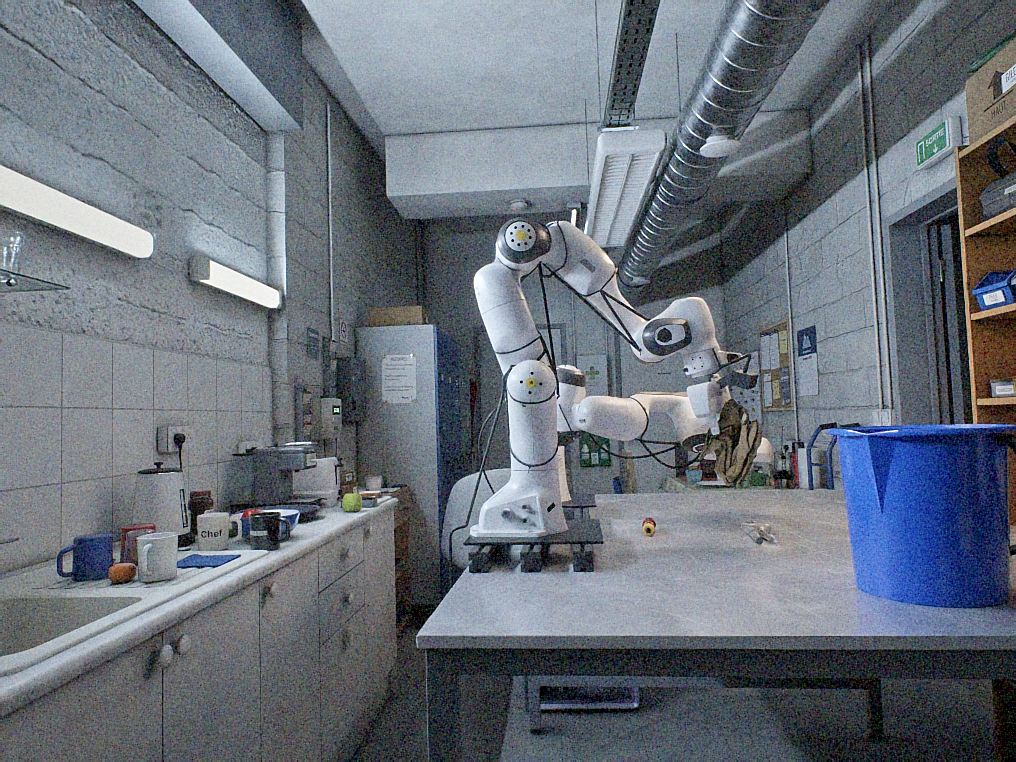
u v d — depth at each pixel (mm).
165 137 2316
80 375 1840
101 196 1973
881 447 1034
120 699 1109
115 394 1983
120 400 2004
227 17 2399
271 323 3093
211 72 2592
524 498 1472
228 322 2716
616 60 2247
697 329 1522
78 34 1901
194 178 2496
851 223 3492
